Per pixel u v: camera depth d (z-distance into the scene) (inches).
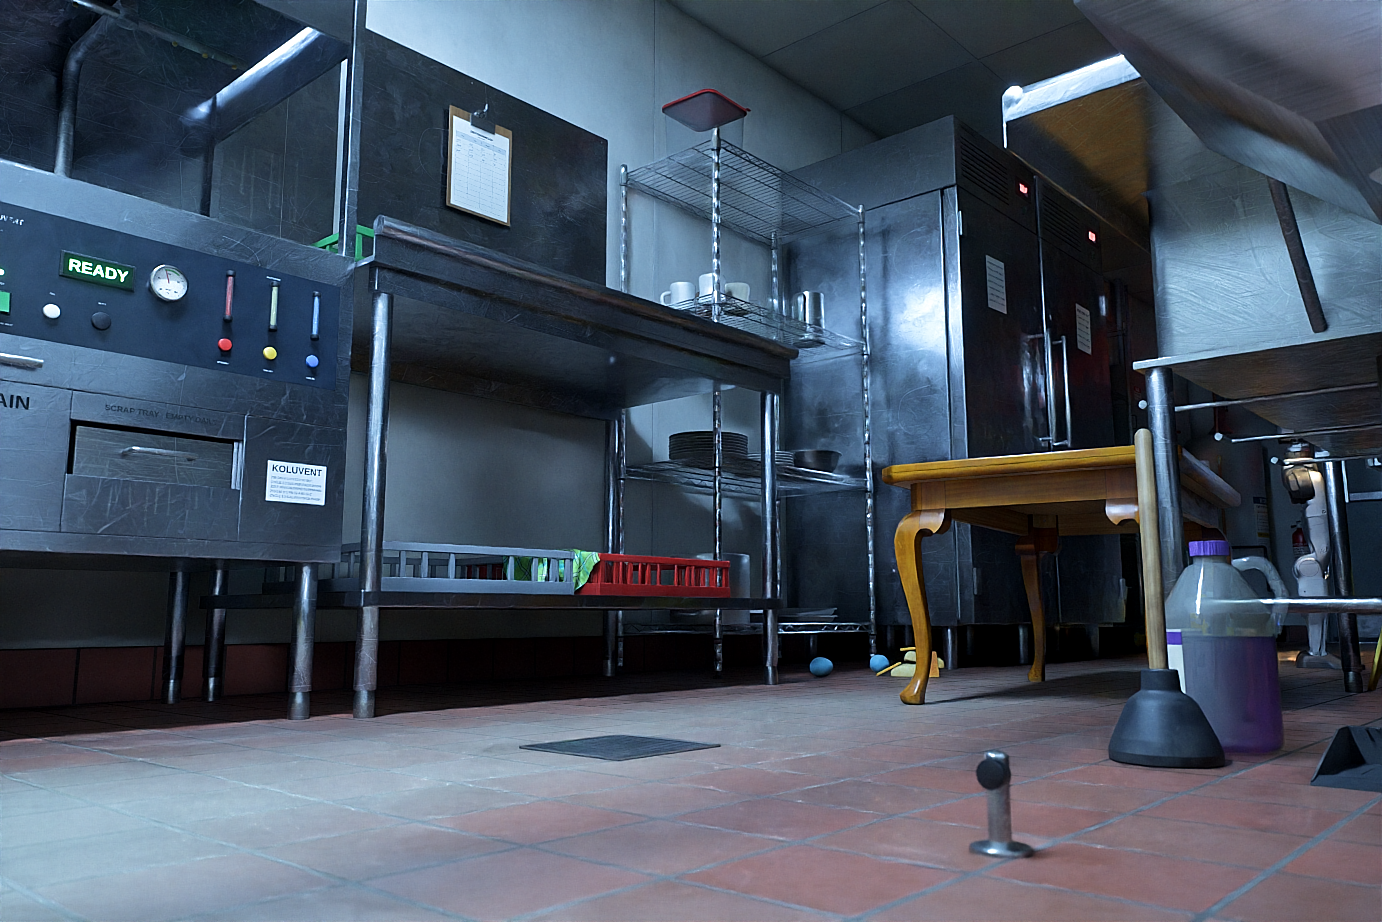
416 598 78.50
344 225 79.10
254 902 26.76
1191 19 35.30
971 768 50.00
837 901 26.72
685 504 145.73
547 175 132.46
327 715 77.09
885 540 150.27
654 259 145.90
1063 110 57.35
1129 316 291.14
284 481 73.33
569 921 24.99
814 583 157.65
